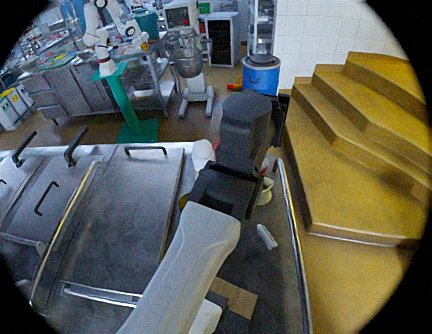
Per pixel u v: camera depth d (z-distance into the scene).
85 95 2.479
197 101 2.888
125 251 0.595
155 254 0.582
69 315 0.501
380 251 1.289
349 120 1.796
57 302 0.526
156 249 0.592
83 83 2.344
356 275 1.218
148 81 2.271
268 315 0.474
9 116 2.907
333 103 1.983
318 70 2.182
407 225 1.225
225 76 3.339
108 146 0.999
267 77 1.912
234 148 0.228
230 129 0.210
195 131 2.428
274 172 0.775
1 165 1.014
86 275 0.552
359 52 1.955
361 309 1.066
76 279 0.545
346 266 1.269
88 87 2.386
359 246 1.343
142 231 0.636
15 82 3.095
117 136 2.513
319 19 1.783
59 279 0.546
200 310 0.335
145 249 0.595
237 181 0.236
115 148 0.981
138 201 0.715
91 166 0.766
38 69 2.260
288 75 2.282
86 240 0.629
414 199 1.344
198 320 0.305
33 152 1.050
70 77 2.259
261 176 0.248
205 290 0.188
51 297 0.536
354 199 1.434
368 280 1.178
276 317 0.468
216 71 3.510
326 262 1.310
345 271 1.249
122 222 0.664
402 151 1.441
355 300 1.114
